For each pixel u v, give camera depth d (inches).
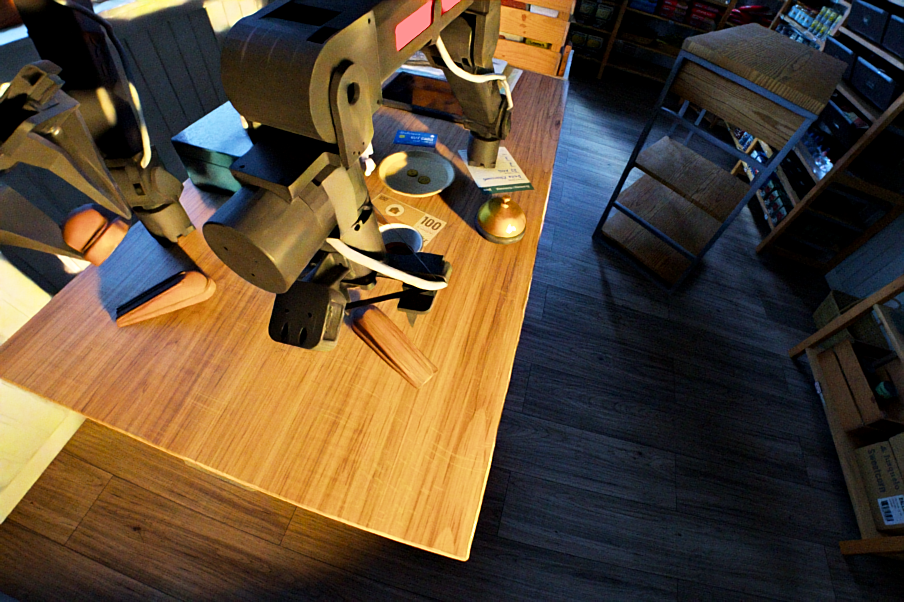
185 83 44.17
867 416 49.03
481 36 13.42
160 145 43.58
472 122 23.67
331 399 16.18
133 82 14.65
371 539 40.39
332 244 10.70
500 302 20.63
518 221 22.69
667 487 48.29
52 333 15.67
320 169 8.53
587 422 52.66
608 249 74.61
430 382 17.37
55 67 7.62
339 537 39.97
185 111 45.58
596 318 64.00
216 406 15.12
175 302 17.28
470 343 18.88
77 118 8.85
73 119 8.84
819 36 75.93
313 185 8.62
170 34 40.13
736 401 57.86
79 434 41.08
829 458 53.66
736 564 43.15
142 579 34.15
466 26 13.41
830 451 54.43
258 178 7.77
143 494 38.76
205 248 20.03
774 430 55.50
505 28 38.79
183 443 14.00
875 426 48.67
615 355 60.07
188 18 41.55
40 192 31.96
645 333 63.59
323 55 6.61
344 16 7.12
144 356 15.83
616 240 73.16
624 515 45.53
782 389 60.53
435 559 40.12
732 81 44.86
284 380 16.32
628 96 126.98
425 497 14.39
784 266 81.67
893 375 55.10
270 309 18.35
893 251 66.33
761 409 57.55
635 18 128.04
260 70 6.71
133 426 14.00
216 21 45.35
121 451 40.93
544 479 47.21
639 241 74.00
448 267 12.76
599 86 128.18
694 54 45.16
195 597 34.18
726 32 52.72
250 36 6.66
